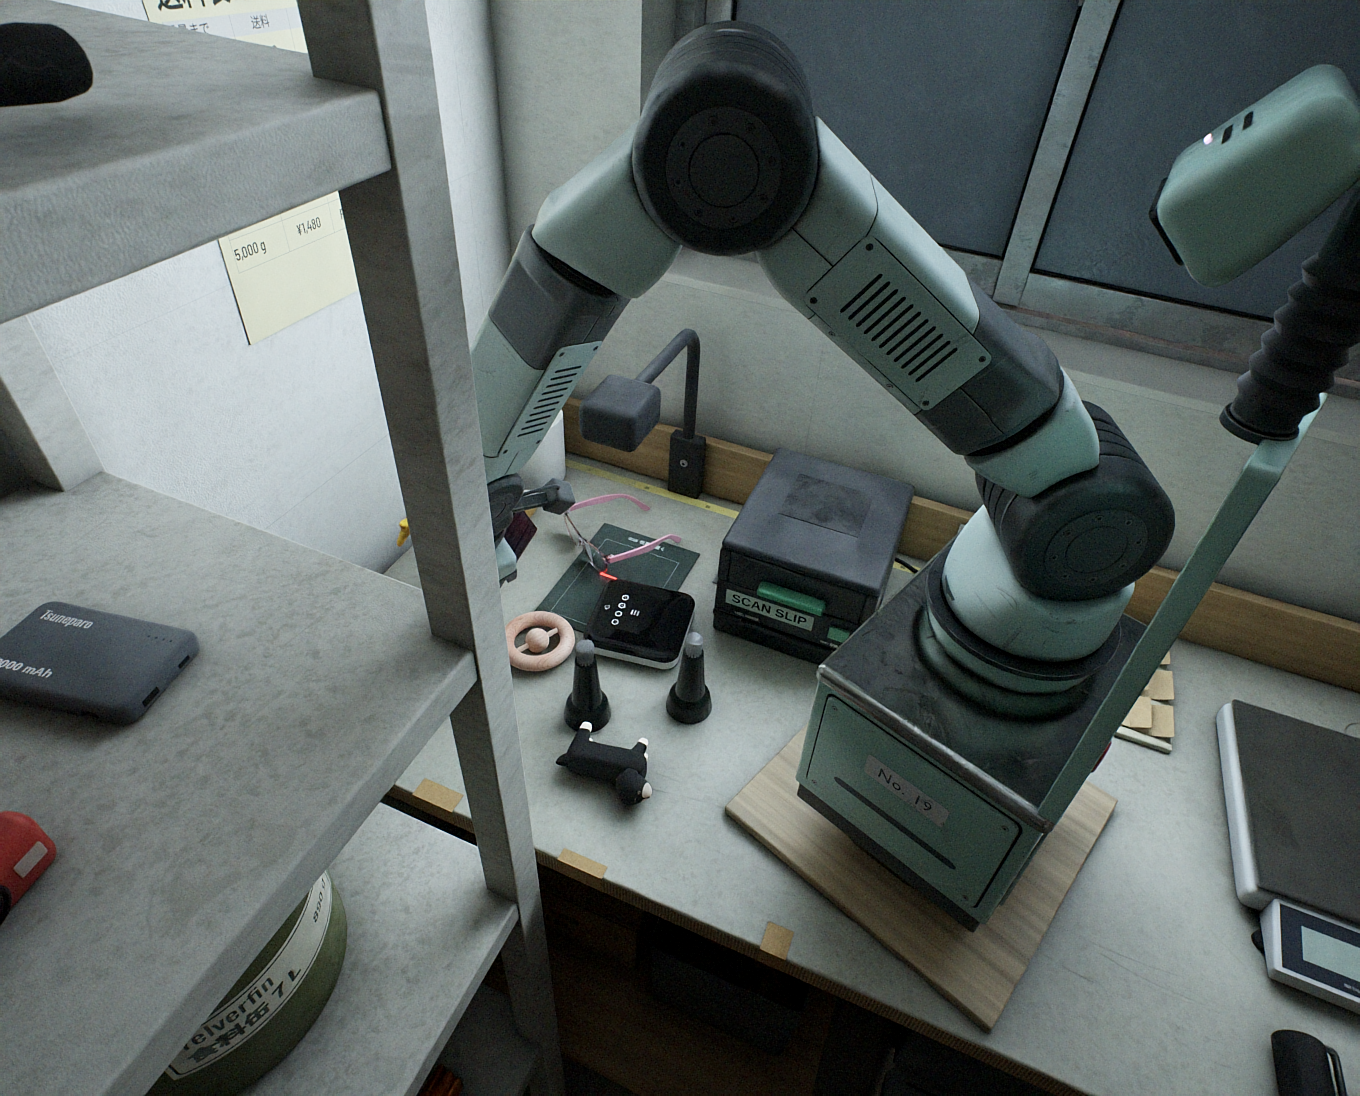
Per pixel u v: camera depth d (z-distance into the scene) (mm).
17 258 219
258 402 818
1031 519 568
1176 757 933
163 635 498
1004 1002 708
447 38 919
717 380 1156
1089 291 1002
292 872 412
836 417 1118
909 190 1043
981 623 644
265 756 457
